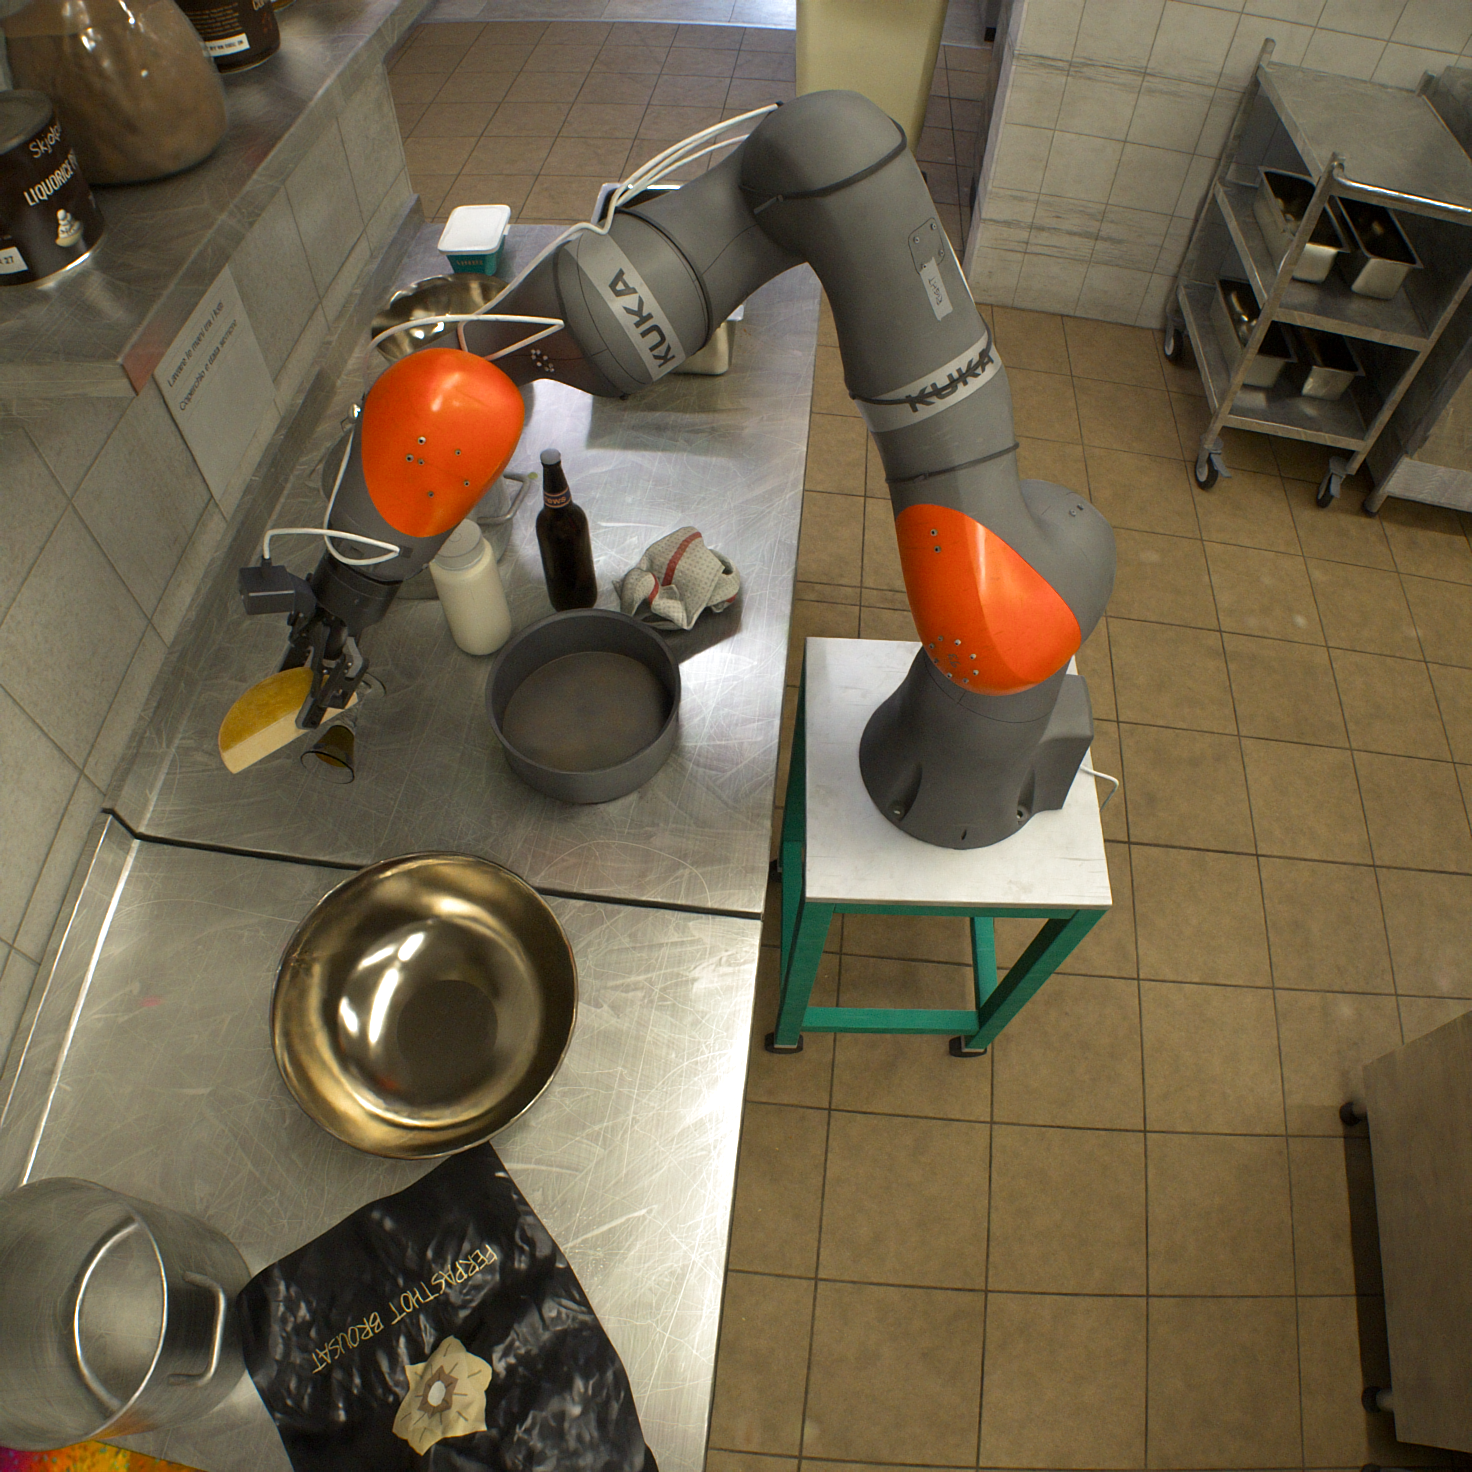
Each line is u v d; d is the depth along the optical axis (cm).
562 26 407.8
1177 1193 173.4
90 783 101.2
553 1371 79.3
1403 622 241.9
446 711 115.8
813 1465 151.0
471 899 98.8
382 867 94.7
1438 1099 146.1
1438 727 225.7
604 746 113.6
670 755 113.4
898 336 80.9
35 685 90.5
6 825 87.9
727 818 109.6
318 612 90.6
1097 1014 190.7
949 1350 160.4
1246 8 210.9
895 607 238.8
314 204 131.8
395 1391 80.1
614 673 118.4
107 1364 79.4
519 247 162.4
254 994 98.5
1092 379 284.1
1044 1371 158.3
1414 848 209.1
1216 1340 159.9
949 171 342.7
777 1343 161.1
